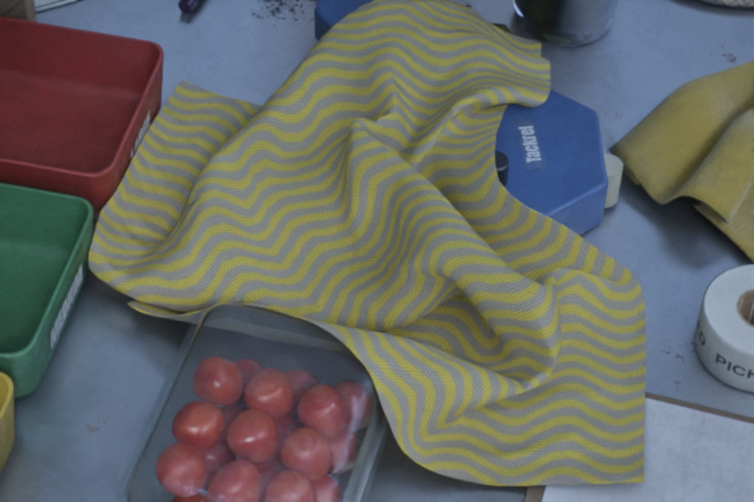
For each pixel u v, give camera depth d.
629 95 1.089
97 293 0.979
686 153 1.030
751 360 0.922
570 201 0.984
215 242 0.961
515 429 0.921
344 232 0.988
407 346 0.890
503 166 0.978
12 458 0.907
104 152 1.046
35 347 0.903
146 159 1.026
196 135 1.057
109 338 0.959
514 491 0.899
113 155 1.045
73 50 1.063
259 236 0.981
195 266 0.953
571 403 0.928
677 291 0.987
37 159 1.042
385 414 0.871
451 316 0.970
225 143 1.009
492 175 0.969
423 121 1.025
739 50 1.117
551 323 0.913
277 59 1.105
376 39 1.055
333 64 1.044
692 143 1.031
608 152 1.057
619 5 1.143
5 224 0.990
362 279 0.968
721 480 0.900
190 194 0.987
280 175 1.018
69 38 1.058
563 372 0.944
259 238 0.979
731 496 0.893
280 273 0.967
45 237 0.990
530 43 1.115
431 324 0.966
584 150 1.010
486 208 0.975
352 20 1.068
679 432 0.919
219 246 0.961
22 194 0.971
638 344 0.959
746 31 1.129
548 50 1.114
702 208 1.016
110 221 0.992
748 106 1.070
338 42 1.053
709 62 1.110
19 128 1.058
